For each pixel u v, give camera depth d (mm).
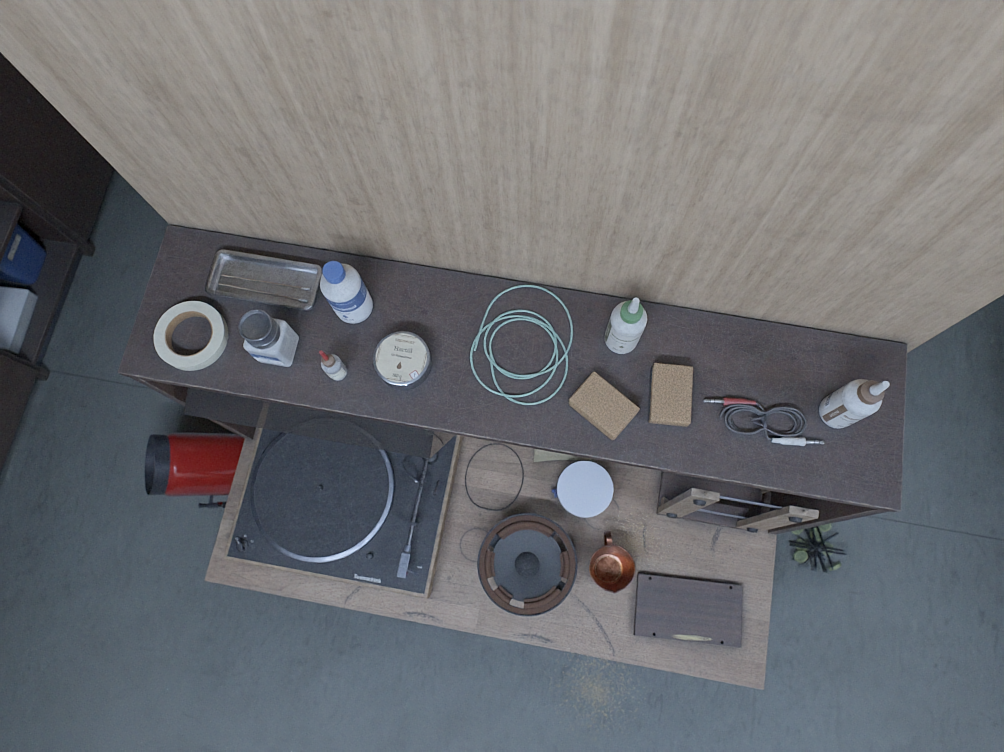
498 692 2222
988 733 2166
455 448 1575
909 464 2388
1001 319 2519
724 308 1130
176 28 725
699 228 912
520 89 719
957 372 2470
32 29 770
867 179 756
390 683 2235
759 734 2177
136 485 2418
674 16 596
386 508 1521
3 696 2246
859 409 997
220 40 731
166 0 689
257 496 1530
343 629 2281
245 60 754
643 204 882
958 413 2432
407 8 642
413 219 1032
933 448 2401
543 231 995
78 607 2314
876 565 2303
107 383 2517
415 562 1510
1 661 2274
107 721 2221
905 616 2260
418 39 677
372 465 1545
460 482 1620
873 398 976
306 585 1565
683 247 967
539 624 1534
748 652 1512
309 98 798
